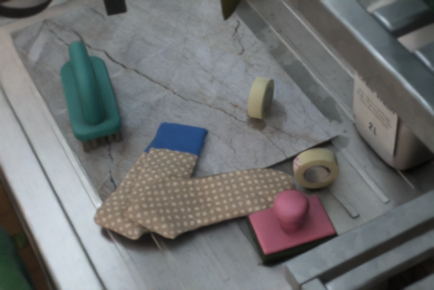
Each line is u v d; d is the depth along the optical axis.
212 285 1.029
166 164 1.128
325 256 0.863
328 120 1.188
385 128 1.079
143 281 1.036
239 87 1.233
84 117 1.157
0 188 2.261
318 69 1.255
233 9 1.025
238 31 1.311
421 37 0.969
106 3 0.982
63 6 1.392
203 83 1.243
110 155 1.166
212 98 1.222
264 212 1.065
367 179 1.113
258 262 1.042
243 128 1.181
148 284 1.037
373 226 0.882
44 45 1.322
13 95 1.266
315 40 1.296
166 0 1.372
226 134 1.176
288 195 1.025
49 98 1.246
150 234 1.085
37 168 1.165
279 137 1.165
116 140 1.174
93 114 1.134
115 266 1.057
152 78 1.258
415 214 0.888
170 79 1.254
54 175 1.160
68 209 1.120
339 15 0.539
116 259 1.064
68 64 1.228
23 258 2.110
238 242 1.067
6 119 1.229
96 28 1.340
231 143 1.164
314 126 1.173
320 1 0.552
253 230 1.059
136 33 1.325
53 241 1.083
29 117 1.234
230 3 1.013
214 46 1.293
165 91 1.238
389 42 0.519
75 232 1.092
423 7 0.538
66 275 1.049
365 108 1.108
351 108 1.200
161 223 1.054
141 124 1.199
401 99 0.505
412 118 0.502
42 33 1.341
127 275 1.047
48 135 1.208
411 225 0.879
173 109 1.214
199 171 1.136
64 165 1.170
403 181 1.110
